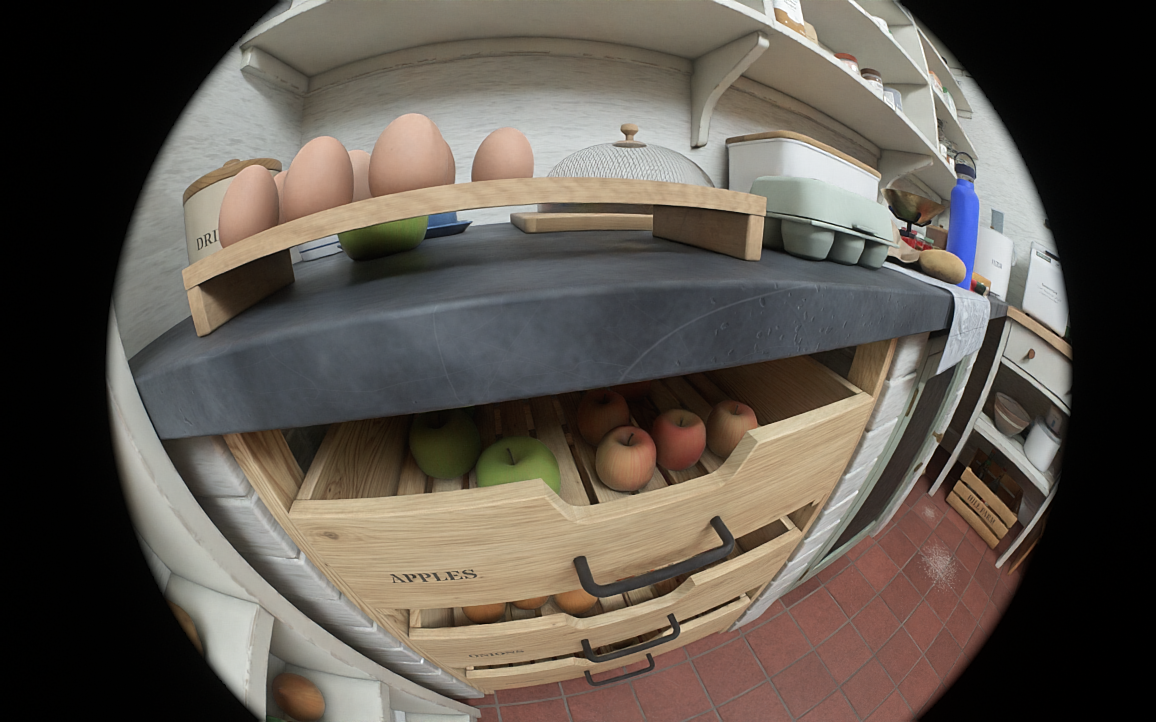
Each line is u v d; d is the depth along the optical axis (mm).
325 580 205
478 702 481
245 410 95
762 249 261
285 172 137
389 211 119
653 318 131
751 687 487
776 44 338
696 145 599
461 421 385
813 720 340
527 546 229
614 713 477
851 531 632
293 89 280
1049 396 301
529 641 333
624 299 124
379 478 328
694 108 557
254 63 140
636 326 130
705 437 394
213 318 103
